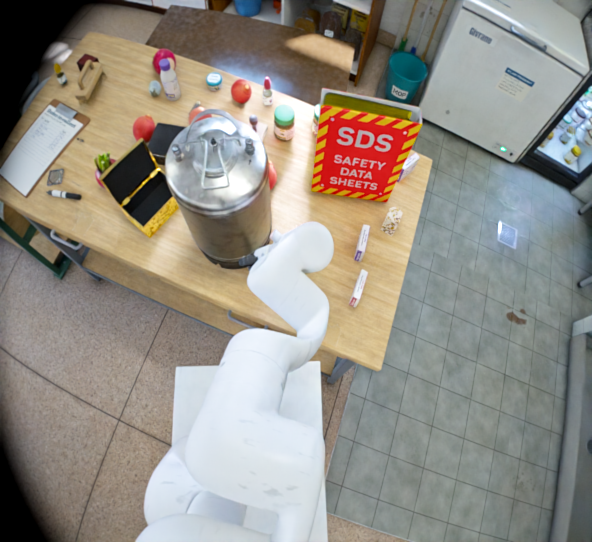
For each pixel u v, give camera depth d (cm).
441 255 207.4
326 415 166.9
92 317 159.4
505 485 171.5
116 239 88.2
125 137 98.2
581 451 181.3
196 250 91.5
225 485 29.1
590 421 188.2
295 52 178.9
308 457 31.1
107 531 132.6
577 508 170.4
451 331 193.0
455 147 238.0
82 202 89.4
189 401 85.7
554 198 242.7
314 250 52.5
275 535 32.0
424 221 212.9
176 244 91.0
